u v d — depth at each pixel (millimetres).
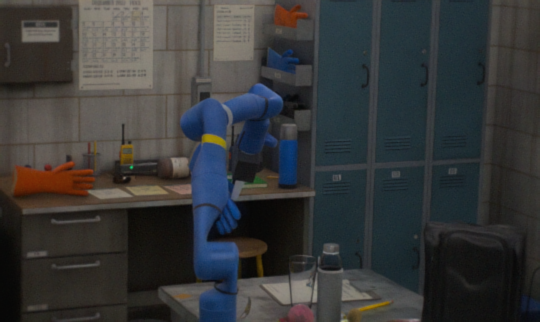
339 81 5681
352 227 5836
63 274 5130
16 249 5129
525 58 6290
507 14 6415
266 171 5872
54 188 5176
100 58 5698
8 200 5201
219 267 3076
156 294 5895
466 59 5917
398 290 3933
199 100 5855
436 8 5808
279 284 3949
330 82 5664
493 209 6618
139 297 5840
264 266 5961
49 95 5642
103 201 5133
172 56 5833
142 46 5765
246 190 5423
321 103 5665
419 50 5811
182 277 6022
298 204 5573
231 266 3079
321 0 5578
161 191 5354
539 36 6175
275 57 5828
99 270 5187
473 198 6065
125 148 5667
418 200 5948
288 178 5465
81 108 5709
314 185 5725
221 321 3101
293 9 5702
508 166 6473
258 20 5967
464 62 5915
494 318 3228
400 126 5842
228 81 5961
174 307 3782
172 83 5856
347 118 5728
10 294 5282
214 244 3099
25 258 5058
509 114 6442
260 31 5980
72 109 5694
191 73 5883
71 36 5546
